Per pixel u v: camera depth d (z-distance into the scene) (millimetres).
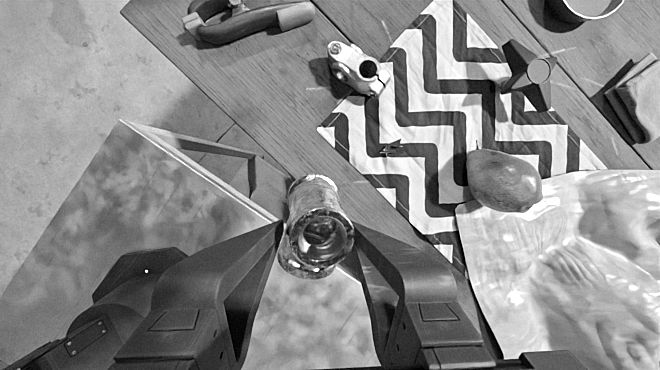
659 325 234
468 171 266
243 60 266
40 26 984
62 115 1009
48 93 1001
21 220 1028
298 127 273
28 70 992
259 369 365
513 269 279
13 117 1001
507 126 283
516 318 284
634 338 244
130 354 50
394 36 272
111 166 336
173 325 57
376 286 103
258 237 100
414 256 81
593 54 284
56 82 1000
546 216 272
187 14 260
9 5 973
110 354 253
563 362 55
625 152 294
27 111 1002
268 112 271
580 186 285
